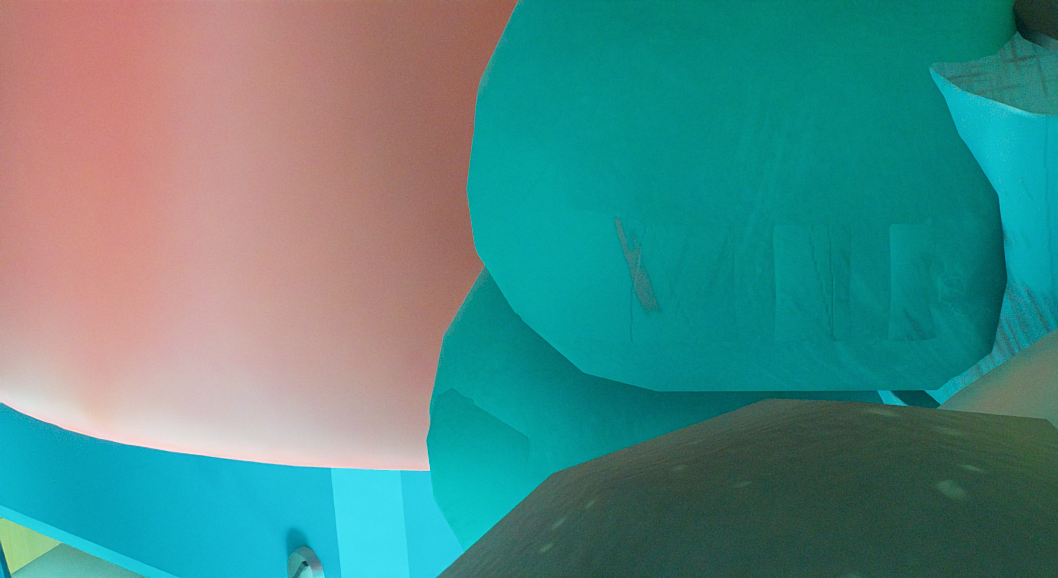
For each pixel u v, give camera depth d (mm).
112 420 173
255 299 165
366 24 161
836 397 124
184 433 169
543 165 110
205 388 168
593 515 50
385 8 161
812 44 108
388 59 161
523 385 125
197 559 345
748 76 108
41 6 176
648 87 109
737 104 108
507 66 113
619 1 111
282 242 164
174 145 167
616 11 111
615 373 116
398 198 161
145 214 169
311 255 163
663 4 110
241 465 331
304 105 163
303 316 164
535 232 111
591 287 111
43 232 177
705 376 115
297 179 163
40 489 376
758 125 108
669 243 109
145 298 170
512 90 113
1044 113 104
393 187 161
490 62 117
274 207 164
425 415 162
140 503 354
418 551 318
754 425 53
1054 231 107
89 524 367
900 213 107
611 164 109
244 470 331
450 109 160
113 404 173
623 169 109
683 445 53
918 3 109
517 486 125
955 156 107
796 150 108
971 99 105
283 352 165
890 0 109
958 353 111
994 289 109
